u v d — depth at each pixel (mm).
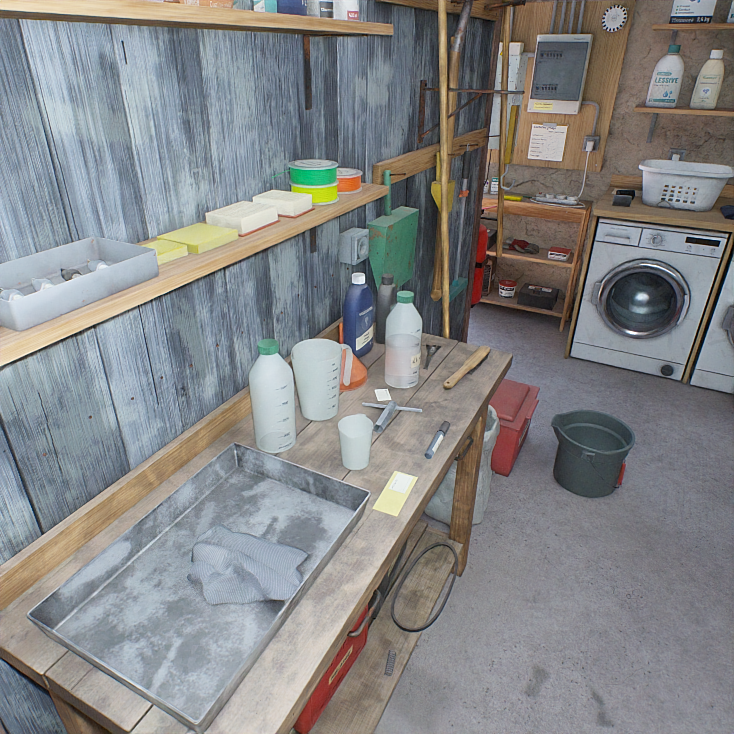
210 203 1094
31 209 784
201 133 1032
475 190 2603
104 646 813
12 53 717
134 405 1039
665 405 2950
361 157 1581
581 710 1577
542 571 1997
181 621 850
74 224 847
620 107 3246
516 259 3911
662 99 2988
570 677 1660
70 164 820
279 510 1057
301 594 870
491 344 3545
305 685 771
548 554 2065
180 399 1149
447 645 1745
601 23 3098
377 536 1006
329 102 1376
